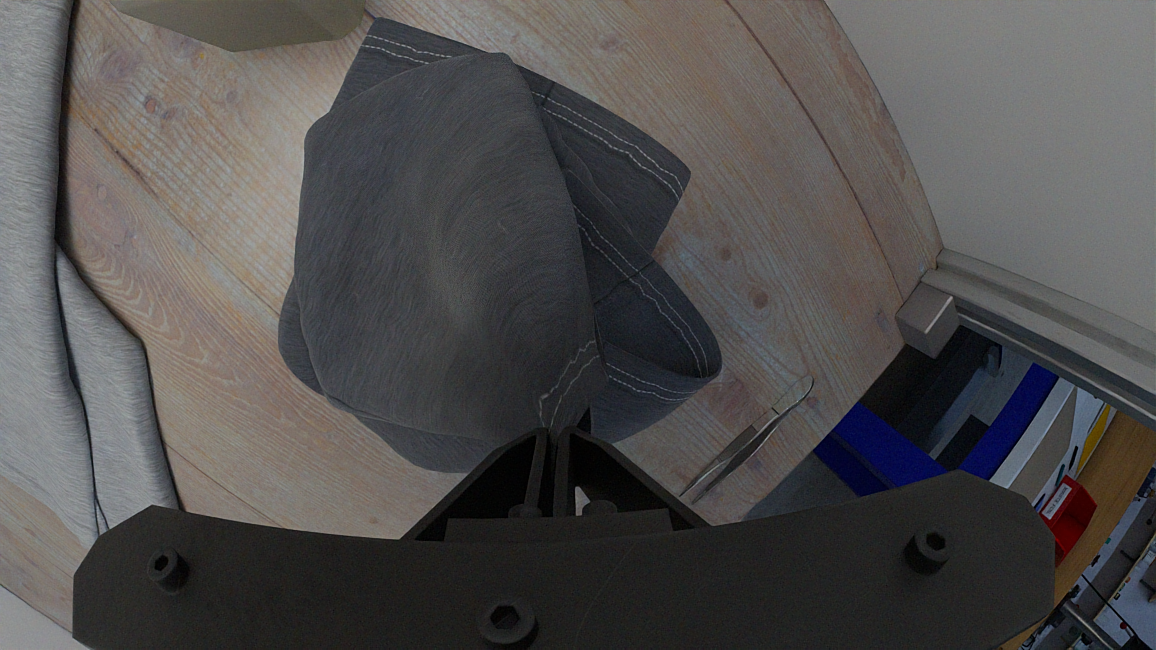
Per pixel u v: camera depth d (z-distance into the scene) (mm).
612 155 222
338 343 174
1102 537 675
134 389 183
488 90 155
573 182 204
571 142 215
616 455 92
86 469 187
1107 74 93
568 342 122
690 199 244
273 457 236
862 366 327
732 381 296
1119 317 161
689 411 295
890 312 316
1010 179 193
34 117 107
